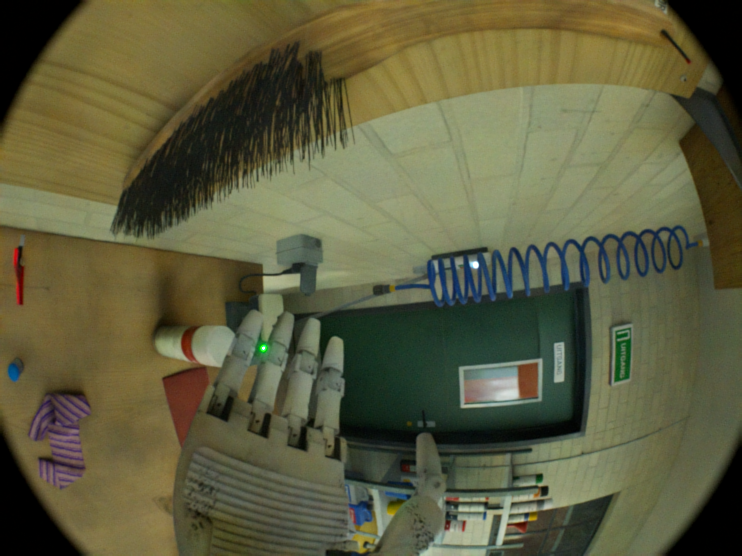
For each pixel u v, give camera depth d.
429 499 0.104
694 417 0.606
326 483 0.099
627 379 0.979
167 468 0.364
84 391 0.252
